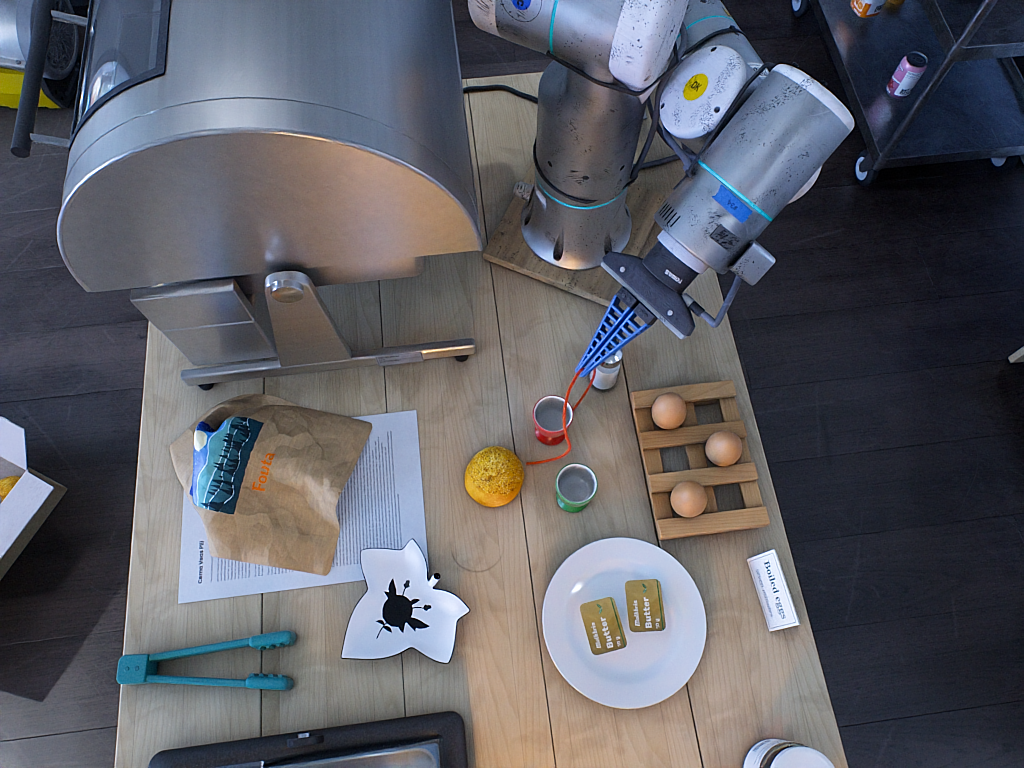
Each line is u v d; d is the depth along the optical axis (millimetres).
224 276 780
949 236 2011
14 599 1620
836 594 1637
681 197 744
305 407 967
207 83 613
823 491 1729
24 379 1826
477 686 836
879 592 1639
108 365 1842
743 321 1903
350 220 720
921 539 1686
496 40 2282
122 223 681
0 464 1733
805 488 1731
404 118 680
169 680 813
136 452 1754
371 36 693
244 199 672
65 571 1644
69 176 661
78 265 730
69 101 2157
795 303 1925
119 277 758
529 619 865
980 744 1521
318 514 903
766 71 882
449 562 890
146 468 933
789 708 829
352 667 843
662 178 1116
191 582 878
